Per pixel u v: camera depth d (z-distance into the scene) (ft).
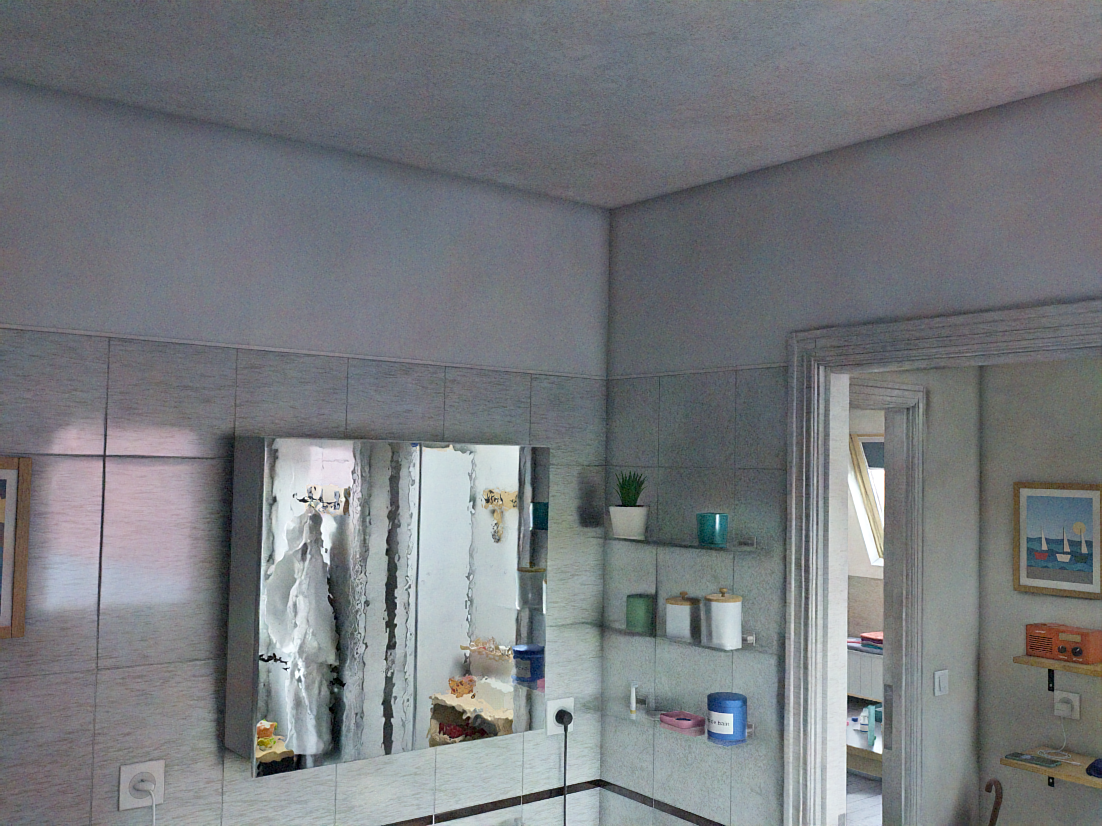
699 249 8.330
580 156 7.646
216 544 7.009
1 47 5.818
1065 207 6.058
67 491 6.452
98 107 6.618
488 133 7.157
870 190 7.102
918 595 11.828
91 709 6.510
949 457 12.331
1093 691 11.564
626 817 8.698
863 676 27.270
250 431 7.167
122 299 6.681
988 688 12.512
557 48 5.674
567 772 8.766
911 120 6.718
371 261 7.766
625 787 8.731
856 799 19.483
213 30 5.528
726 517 7.656
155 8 5.272
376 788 7.687
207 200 7.028
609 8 5.165
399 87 6.313
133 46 5.766
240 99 6.581
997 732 12.402
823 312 7.362
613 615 8.928
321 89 6.374
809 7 5.109
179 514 6.865
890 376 11.659
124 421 6.665
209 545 6.980
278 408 7.293
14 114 6.324
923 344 6.708
